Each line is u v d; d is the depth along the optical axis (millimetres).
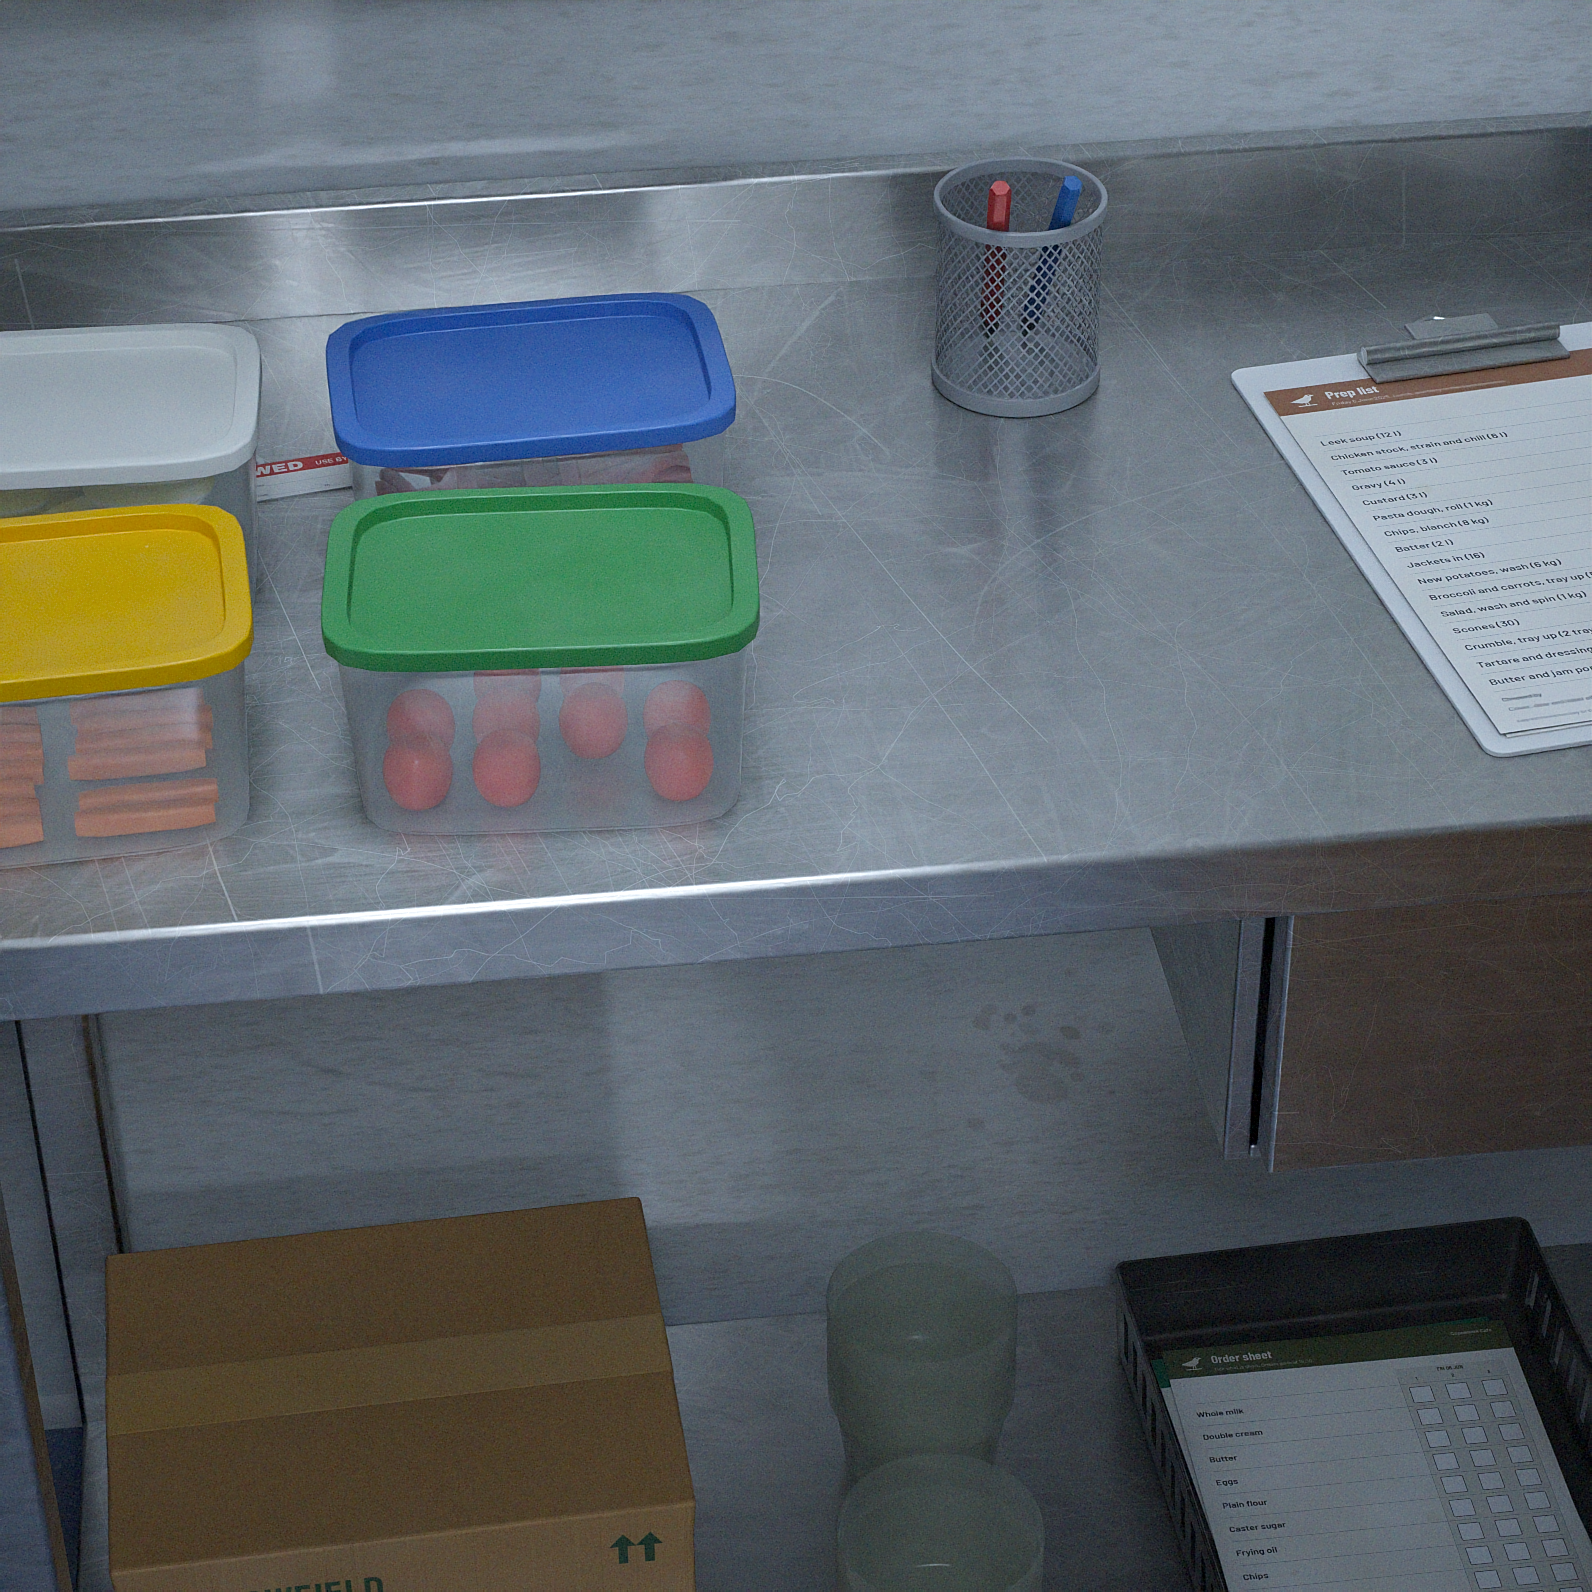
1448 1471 2209
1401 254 1950
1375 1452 2222
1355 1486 2200
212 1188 2274
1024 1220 2368
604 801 1570
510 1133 2277
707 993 2233
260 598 1698
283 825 1559
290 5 1845
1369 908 1568
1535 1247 2278
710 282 1924
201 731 1591
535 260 1905
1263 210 1938
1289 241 1950
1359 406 1817
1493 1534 2169
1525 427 1800
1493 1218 2415
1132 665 1647
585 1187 2309
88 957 1504
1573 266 1938
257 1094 2237
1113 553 1721
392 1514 1954
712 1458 2232
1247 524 1740
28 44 1841
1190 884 1549
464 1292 2087
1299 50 1923
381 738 1608
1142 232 1937
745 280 1926
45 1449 1738
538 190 1886
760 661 1653
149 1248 2296
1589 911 1611
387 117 1885
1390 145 1925
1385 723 1610
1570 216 1961
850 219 1913
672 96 1897
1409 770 1582
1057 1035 2283
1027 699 1627
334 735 1610
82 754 1578
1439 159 1933
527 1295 2085
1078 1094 2313
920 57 1901
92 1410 2256
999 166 1827
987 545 1727
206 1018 2199
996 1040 2280
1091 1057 2297
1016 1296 2340
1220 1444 2229
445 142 1897
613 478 1708
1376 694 1627
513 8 1860
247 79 1865
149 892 1523
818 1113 2297
